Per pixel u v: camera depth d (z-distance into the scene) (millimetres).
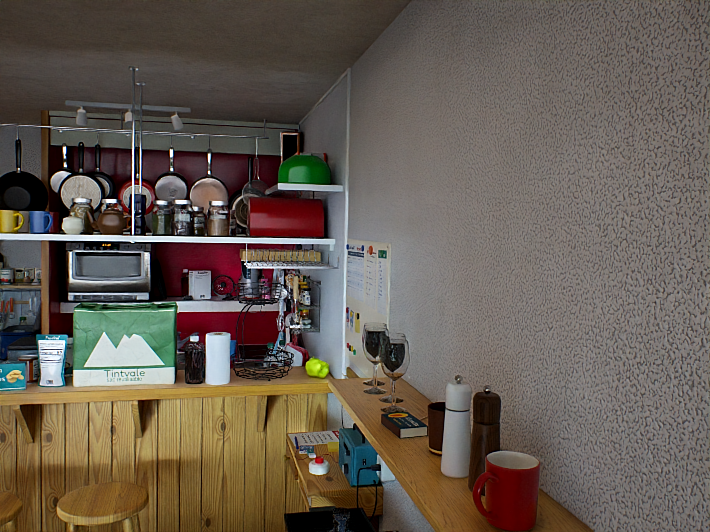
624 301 904
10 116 4136
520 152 1210
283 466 3079
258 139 4197
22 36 2323
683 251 793
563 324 1058
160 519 2963
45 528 2853
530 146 1172
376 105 2256
